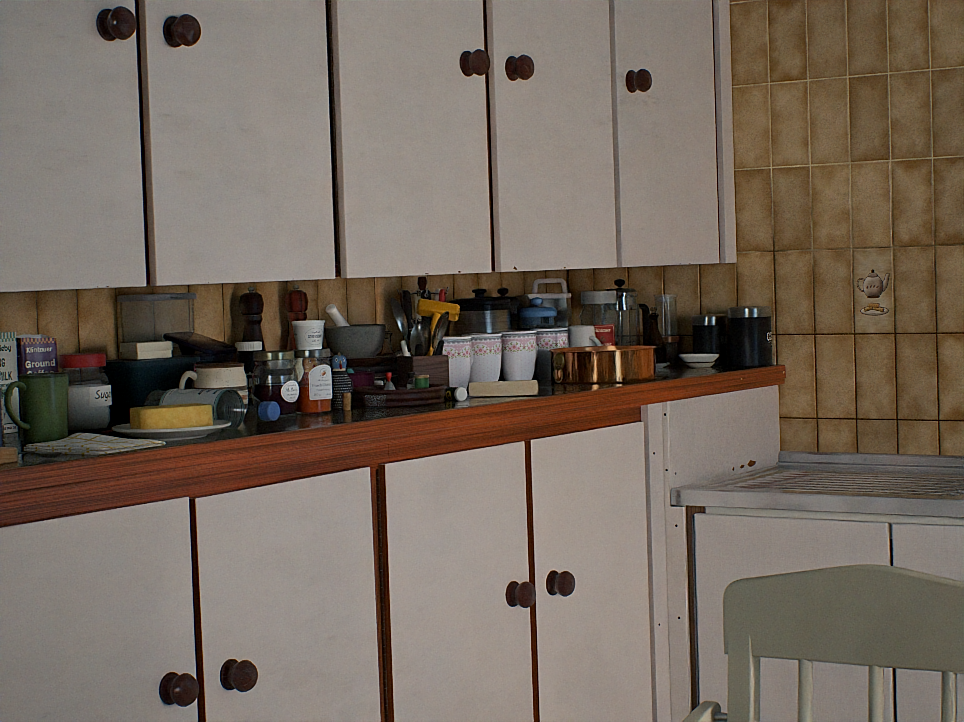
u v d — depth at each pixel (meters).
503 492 3.889
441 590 3.721
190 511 3.187
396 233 3.757
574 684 4.099
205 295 4.035
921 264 4.615
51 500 2.953
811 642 2.181
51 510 2.952
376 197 3.707
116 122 3.161
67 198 3.075
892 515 4.129
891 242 4.653
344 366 3.821
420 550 3.668
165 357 3.669
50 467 2.883
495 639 3.866
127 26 3.119
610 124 4.390
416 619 3.657
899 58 4.616
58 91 3.060
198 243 3.314
